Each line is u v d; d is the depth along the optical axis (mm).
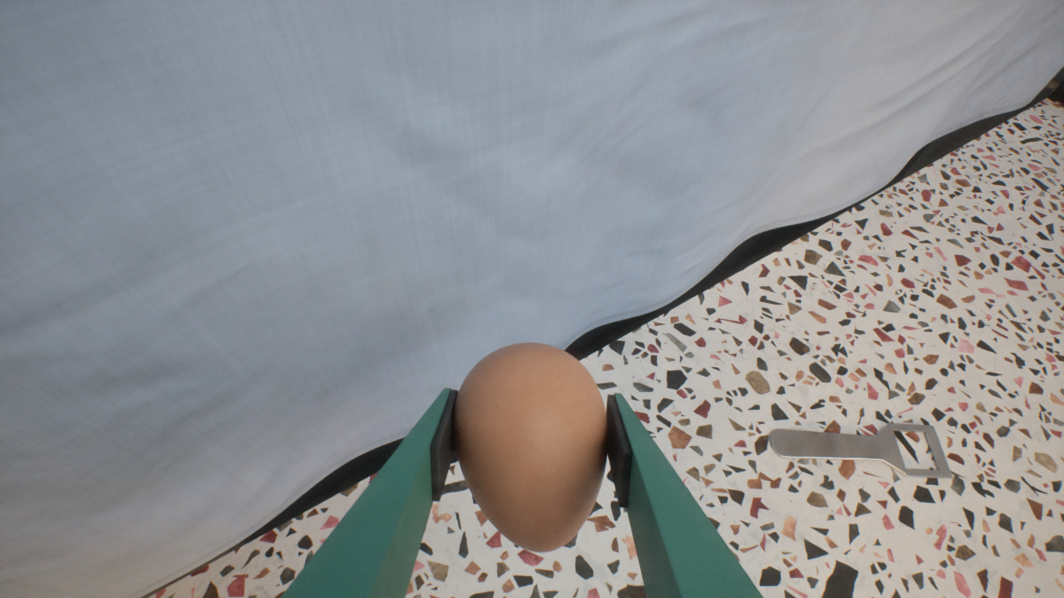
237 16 133
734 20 241
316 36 147
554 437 129
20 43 112
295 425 292
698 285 1424
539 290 306
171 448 232
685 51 242
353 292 236
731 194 363
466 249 247
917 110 438
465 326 298
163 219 161
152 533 268
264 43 142
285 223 189
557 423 130
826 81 333
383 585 87
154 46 128
